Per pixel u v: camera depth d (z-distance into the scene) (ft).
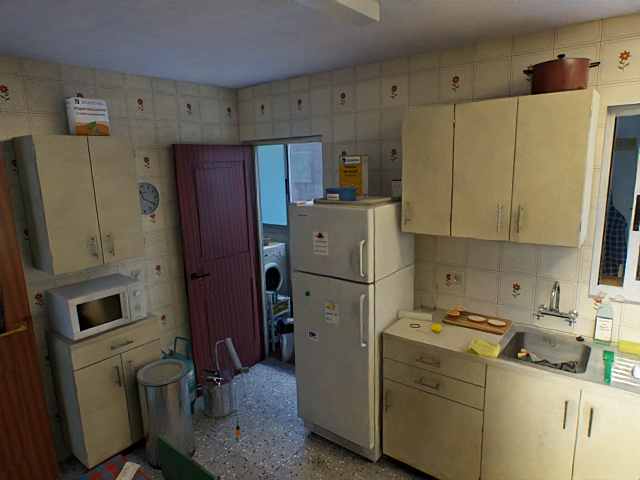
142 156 9.645
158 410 8.243
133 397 8.742
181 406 8.482
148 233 9.952
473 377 6.871
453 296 8.721
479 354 6.784
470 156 6.973
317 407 8.827
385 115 8.971
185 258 10.326
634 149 9.839
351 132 9.570
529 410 6.397
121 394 8.523
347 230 7.554
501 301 8.125
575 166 6.074
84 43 6.871
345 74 9.406
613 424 5.720
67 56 7.640
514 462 6.686
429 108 7.264
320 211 7.865
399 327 7.991
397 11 5.828
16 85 7.603
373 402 8.037
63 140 7.398
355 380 8.047
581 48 6.655
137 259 9.795
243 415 10.274
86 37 6.556
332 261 7.893
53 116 8.126
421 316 8.507
